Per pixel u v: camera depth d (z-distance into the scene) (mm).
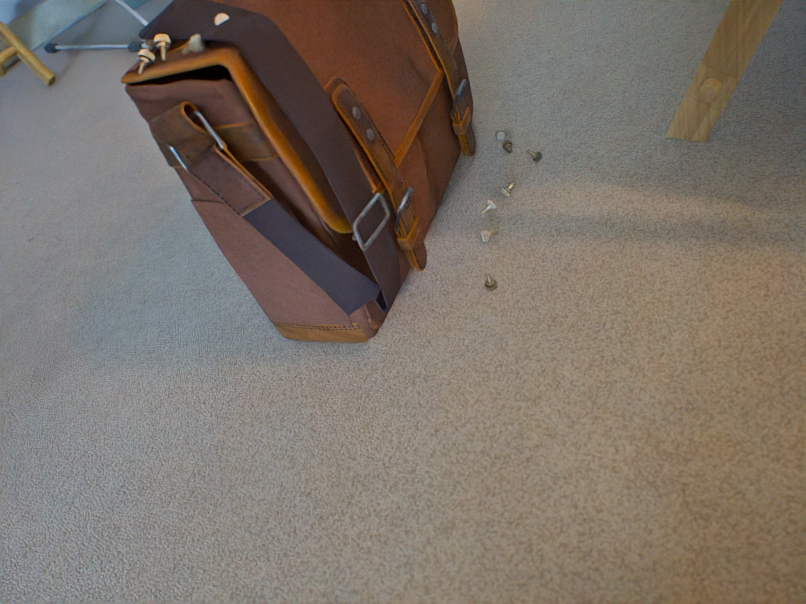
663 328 594
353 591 512
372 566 522
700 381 547
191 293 845
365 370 667
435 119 739
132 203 1063
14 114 1566
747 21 631
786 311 567
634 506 493
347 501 569
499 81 979
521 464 545
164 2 1837
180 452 665
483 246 741
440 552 513
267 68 510
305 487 592
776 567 435
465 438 578
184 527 601
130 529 617
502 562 494
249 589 539
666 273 636
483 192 808
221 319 791
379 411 626
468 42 1098
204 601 543
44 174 1256
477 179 830
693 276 624
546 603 464
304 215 572
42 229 1099
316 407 653
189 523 602
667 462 508
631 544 474
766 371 535
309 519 568
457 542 515
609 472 517
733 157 719
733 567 443
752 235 636
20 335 899
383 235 603
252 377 708
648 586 451
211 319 797
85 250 1005
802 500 458
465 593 486
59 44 1878
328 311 661
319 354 702
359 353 685
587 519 497
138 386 753
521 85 953
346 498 572
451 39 771
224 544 576
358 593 510
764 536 450
